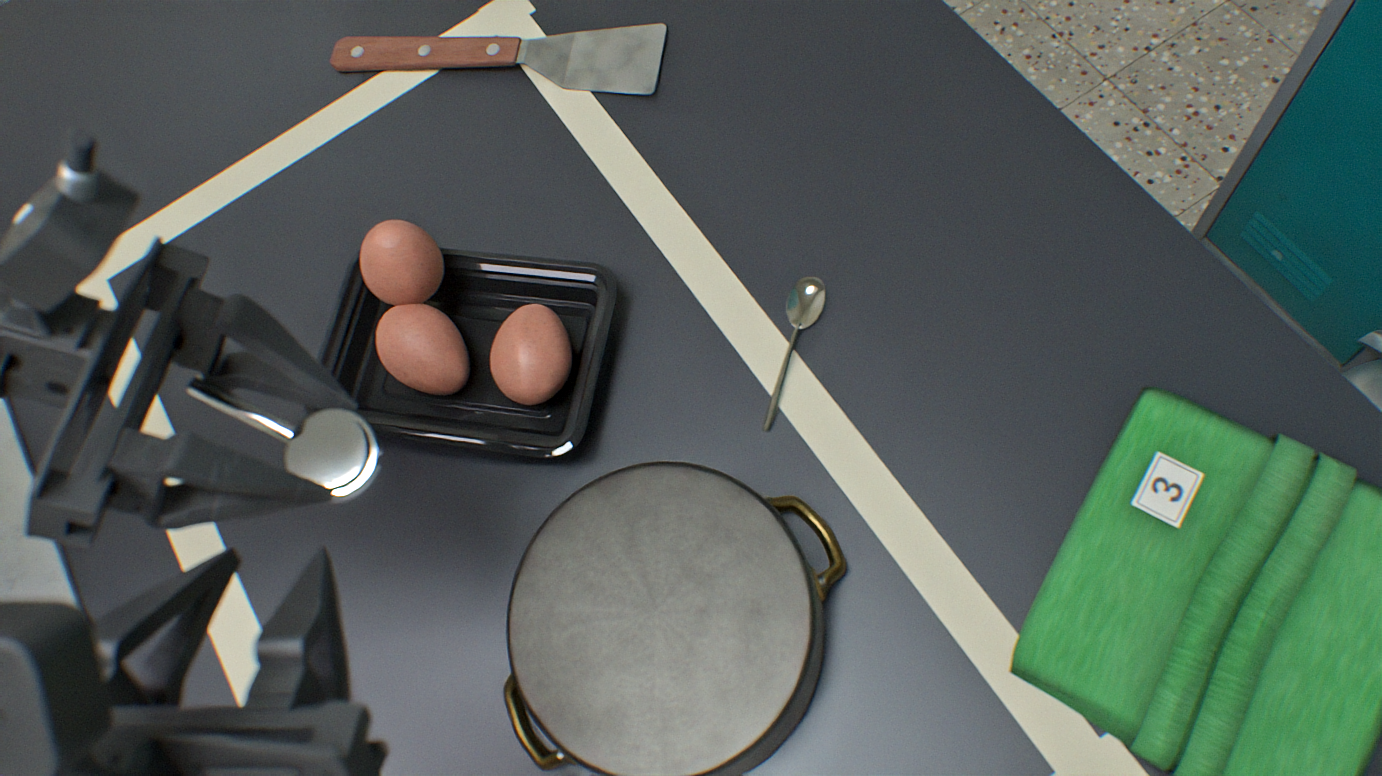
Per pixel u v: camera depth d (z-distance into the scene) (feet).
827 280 2.501
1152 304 2.349
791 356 2.438
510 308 2.604
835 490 2.298
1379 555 2.022
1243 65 5.194
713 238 2.596
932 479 2.273
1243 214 4.307
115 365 1.596
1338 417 2.188
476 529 2.396
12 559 2.524
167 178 2.956
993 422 2.301
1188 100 5.167
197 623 1.407
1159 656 2.026
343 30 3.071
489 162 2.798
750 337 2.474
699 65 2.813
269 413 1.662
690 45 2.844
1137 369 2.296
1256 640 1.956
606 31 2.890
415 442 2.507
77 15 3.276
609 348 2.523
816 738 2.106
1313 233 4.005
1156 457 2.122
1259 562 2.063
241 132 2.979
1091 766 2.007
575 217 2.686
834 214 2.568
